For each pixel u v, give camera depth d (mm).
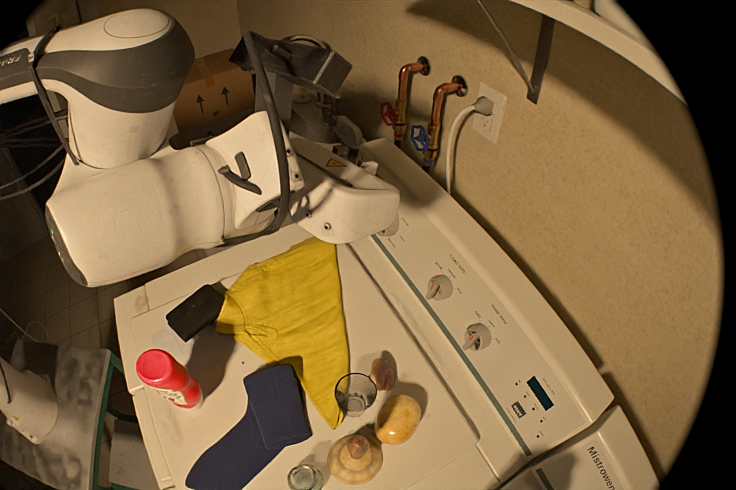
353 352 609
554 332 452
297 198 313
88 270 206
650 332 403
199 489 459
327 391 564
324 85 230
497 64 522
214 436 522
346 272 711
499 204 698
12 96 145
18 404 484
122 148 227
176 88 213
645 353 419
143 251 228
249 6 1577
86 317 1752
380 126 1013
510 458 490
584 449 370
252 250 782
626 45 131
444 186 858
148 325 649
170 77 195
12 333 1667
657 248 358
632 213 390
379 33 788
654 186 331
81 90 167
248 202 260
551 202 558
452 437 508
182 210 241
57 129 189
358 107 1080
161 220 229
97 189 205
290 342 620
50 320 1737
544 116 487
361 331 633
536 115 503
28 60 135
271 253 774
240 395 566
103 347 1638
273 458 498
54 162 2928
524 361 473
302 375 581
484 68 557
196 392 494
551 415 430
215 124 1287
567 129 454
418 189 638
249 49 197
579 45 342
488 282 518
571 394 397
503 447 504
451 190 838
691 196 266
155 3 1499
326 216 295
